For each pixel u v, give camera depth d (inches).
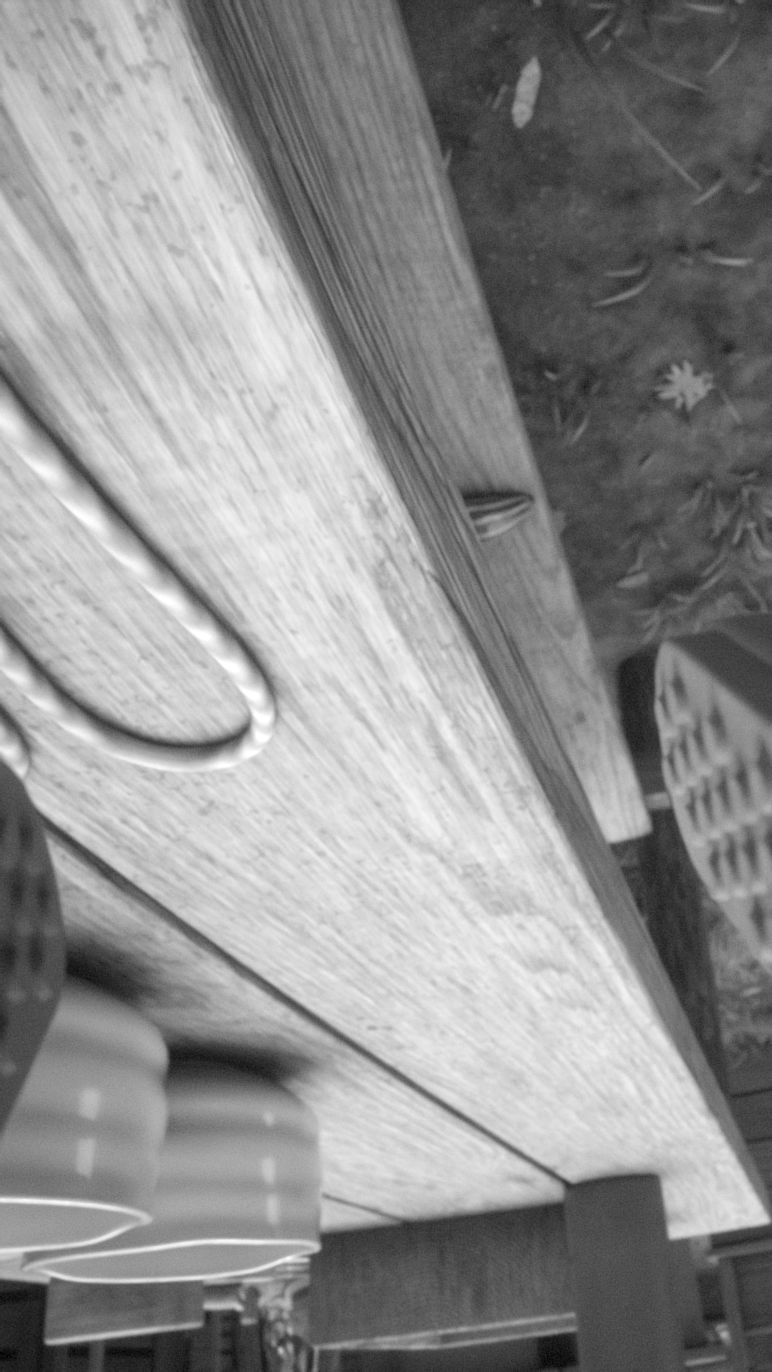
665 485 53.28
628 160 39.18
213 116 5.55
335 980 15.72
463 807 11.97
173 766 10.04
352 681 9.78
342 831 12.01
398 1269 35.14
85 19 4.96
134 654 8.97
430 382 32.26
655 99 37.44
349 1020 17.28
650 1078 23.08
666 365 47.29
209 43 5.37
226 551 8.17
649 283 43.72
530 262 41.94
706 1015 53.35
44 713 9.42
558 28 34.79
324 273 6.97
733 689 2.53
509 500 36.09
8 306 6.15
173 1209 15.60
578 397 47.91
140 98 5.34
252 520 7.96
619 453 51.06
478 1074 20.95
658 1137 28.70
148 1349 140.02
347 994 16.27
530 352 45.47
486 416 33.70
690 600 58.55
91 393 6.78
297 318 6.65
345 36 23.69
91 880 12.15
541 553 39.24
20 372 6.53
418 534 8.55
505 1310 34.22
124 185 5.71
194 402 7.00
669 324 45.55
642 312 44.82
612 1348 30.13
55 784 10.38
